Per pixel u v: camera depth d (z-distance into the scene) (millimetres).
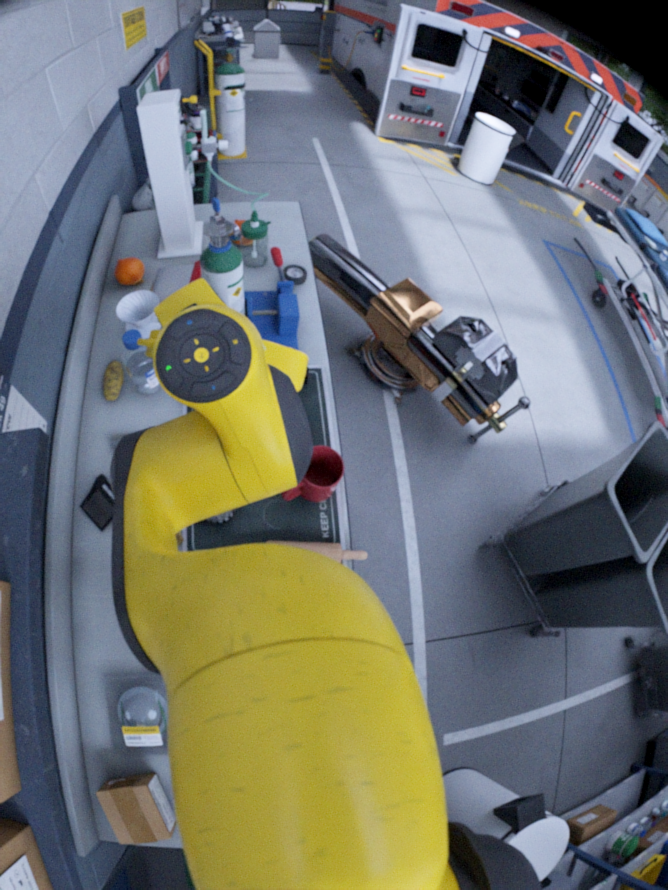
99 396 913
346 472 1830
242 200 2270
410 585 1721
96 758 731
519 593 1715
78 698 761
